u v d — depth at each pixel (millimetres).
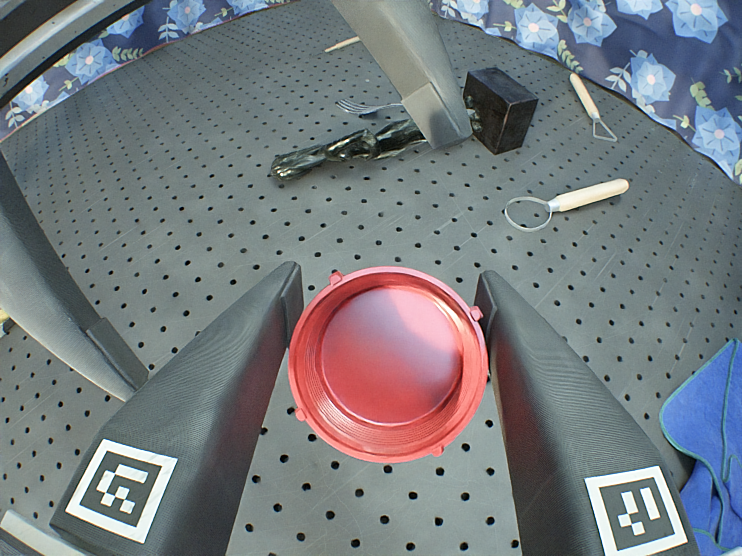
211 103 522
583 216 387
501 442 257
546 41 635
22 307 64
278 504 238
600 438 57
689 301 323
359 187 405
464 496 246
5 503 196
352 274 103
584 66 589
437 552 213
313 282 336
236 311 91
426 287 104
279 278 106
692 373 281
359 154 402
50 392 265
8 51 58
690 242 371
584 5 512
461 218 380
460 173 420
